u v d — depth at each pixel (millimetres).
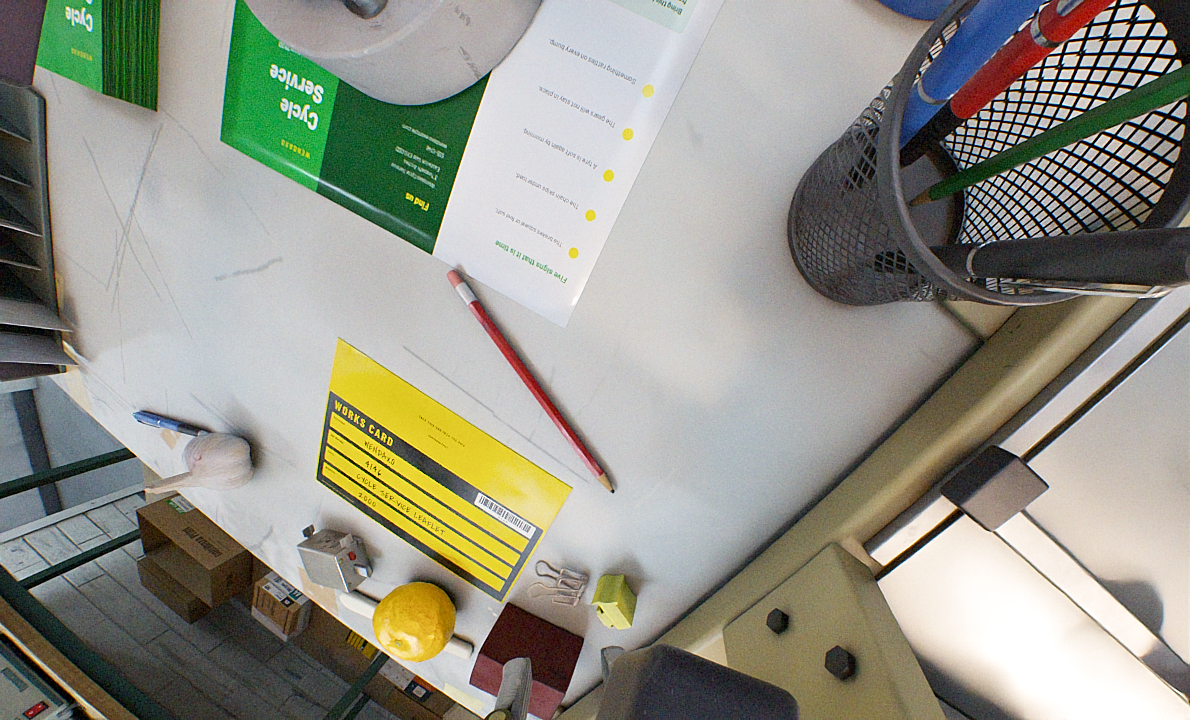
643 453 222
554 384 217
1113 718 172
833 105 144
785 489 212
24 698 723
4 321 246
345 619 360
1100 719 174
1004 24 54
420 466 260
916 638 178
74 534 1382
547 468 239
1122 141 79
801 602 163
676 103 156
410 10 122
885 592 172
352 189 198
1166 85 61
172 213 229
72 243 262
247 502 327
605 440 224
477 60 153
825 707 120
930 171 143
